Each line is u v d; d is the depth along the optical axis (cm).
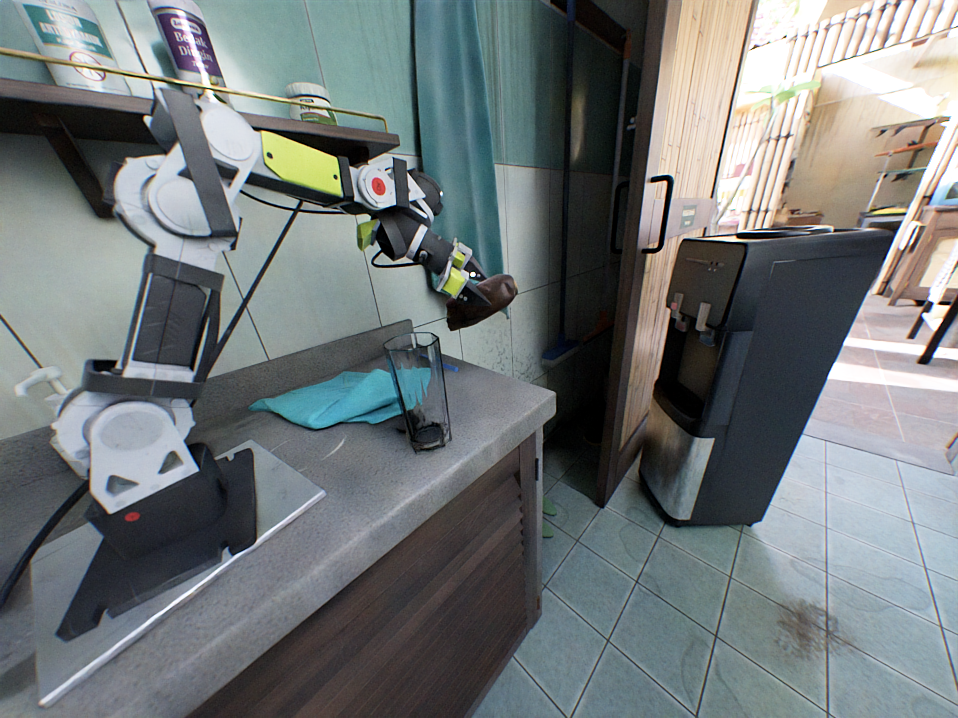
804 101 309.8
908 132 458.6
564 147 102.4
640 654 77.0
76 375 43.6
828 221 542.8
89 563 29.0
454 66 67.0
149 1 36.2
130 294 45.3
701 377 93.0
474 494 43.7
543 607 88.3
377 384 60.0
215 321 28.8
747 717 66.0
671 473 100.7
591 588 91.7
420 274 79.4
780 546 98.0
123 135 39.1
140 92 41.4
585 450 146.5
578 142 113.0
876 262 66.1
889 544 95.6
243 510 32.1
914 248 276.3
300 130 44.5
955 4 242.7
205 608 25.3
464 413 48.7
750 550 97.7
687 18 67.3
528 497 56.4
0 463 39.8
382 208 40.8
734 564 94.3
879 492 112.4
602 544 103.8
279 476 37.7
